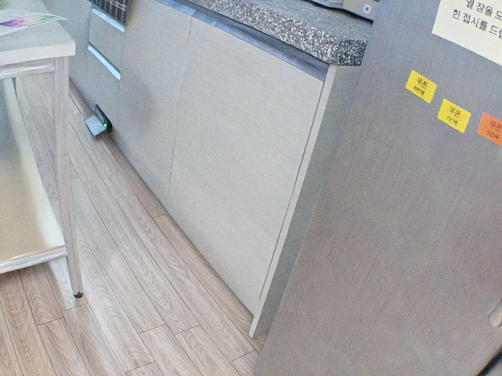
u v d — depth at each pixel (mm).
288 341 798
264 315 1081
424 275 513
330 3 982
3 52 614
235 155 993
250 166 955
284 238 912
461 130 430
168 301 1178
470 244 449
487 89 392
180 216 1439
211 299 1221
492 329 434
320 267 679
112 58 1552
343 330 662
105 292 1146
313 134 775
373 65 511
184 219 1418
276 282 1008
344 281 640
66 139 818
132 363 970
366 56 517
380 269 575
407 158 503
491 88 388
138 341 1034
